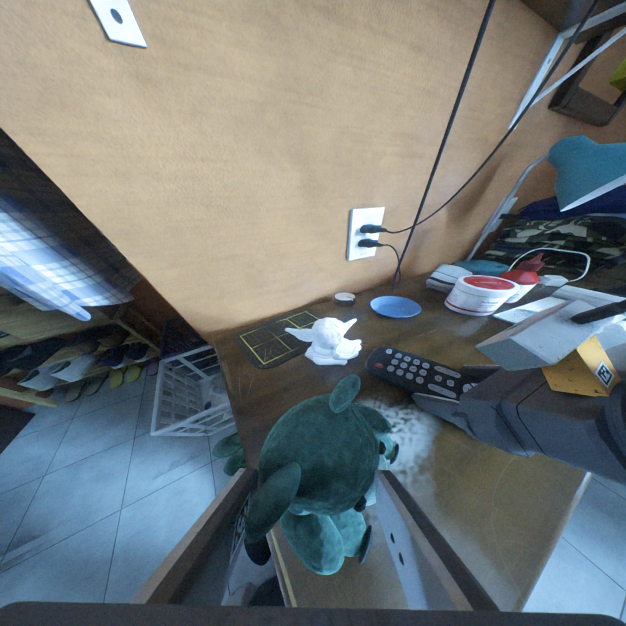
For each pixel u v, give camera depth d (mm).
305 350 291
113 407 1029
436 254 568
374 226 337
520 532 127
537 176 537
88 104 150
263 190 246
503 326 325
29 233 271
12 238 262
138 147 176
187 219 229
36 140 150
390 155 294
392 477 74
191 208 224
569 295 372
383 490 68
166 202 210
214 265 282
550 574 519
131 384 1161
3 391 877
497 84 298
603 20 266
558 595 492
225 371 265
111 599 517
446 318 354
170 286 272
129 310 1067
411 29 208
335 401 84
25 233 268
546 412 110
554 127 430
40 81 136
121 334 1003
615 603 479
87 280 336
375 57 210
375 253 434
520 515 134
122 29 135
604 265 538
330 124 232
